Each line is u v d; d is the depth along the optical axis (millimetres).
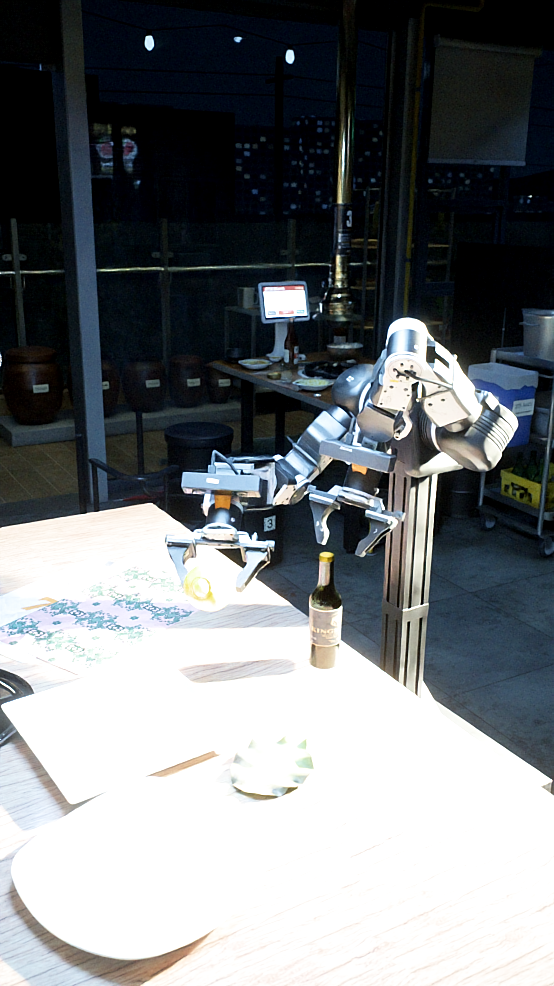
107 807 1148
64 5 3974
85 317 4407
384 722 1363
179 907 995
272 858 1081
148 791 1171
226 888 1021
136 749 1275
